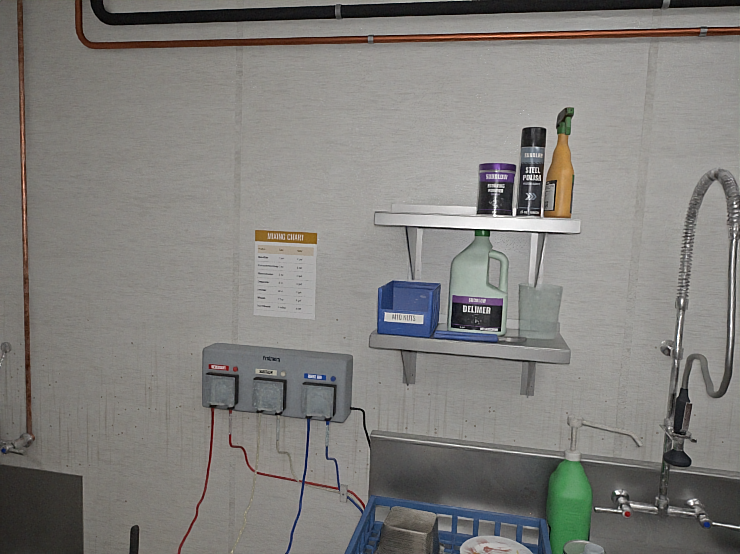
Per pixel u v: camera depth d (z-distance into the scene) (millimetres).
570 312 1700
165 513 2050
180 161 1910
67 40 1952
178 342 1975
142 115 1922
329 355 1813
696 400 1652
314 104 1799
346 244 1820
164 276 1962
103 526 2110
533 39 1626
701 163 1591
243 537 1995
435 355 1796
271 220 1864
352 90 1770
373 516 1712
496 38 1639
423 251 1773
